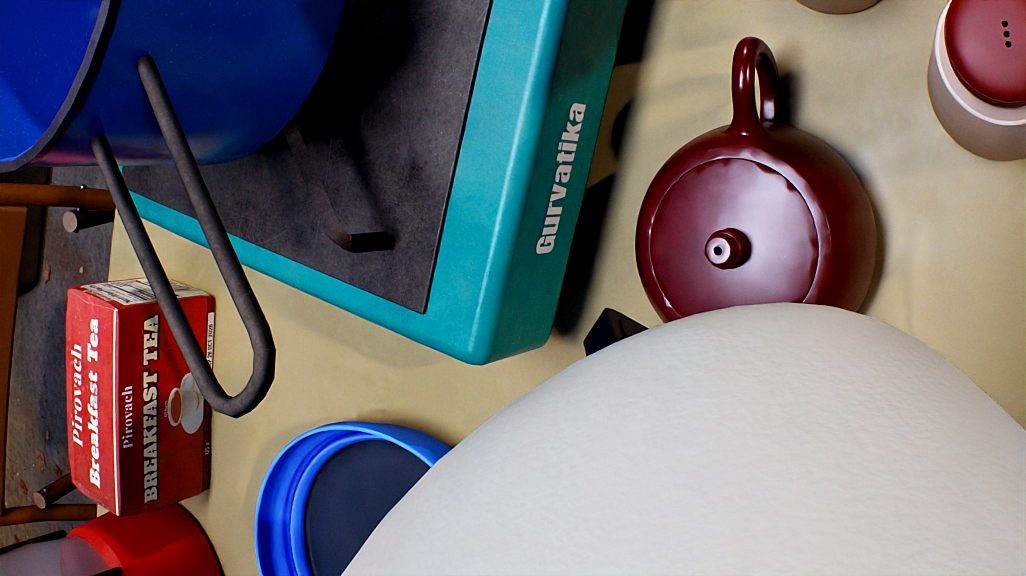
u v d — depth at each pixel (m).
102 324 0.484
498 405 0.434
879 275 0.333
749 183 0.304
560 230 0.371
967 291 0.314
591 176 0.397
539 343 0.389
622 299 0.395
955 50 0.214
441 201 0.348
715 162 0.311
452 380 0.448
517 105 0.328
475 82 0.337
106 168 0.262
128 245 0.588
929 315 0.323
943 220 0.317
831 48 0.334
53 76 0.348
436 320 0.357
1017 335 0.303
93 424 0.502
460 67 0.338
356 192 0.370
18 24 0.334
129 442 0.495
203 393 0.234
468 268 0.346
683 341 0.051
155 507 0.521
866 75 0.328
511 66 0.328
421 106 0.349
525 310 0.366
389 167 0.360
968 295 0.314
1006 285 0.305
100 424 0.497
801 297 0.298
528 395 0.057
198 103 0.288
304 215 0.387
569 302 0.409
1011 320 0.304
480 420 0.441
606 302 0.399
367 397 0.479
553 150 0.344
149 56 0.252
